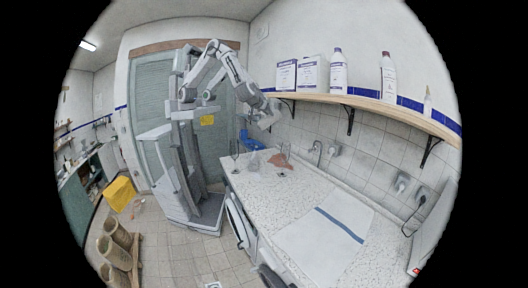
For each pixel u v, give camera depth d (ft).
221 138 5.833
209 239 3.246
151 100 3.555
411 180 0.695
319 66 1.602
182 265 1.974
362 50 1.096
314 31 1.781
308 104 2.639
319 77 1.677
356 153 1.758
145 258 1.497
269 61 3.594
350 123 1.779
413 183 0.646
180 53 3.379
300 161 2.971
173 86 2.088
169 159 4.790
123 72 2.156
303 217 1.413
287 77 2.441
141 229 2.513
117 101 2.465
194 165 3.733
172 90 2.121
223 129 5.731
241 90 1.387
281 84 2.659
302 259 0.835
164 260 1.852
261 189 2.027
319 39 1.782
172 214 3.068
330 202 1.622
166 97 3.900
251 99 1.588
